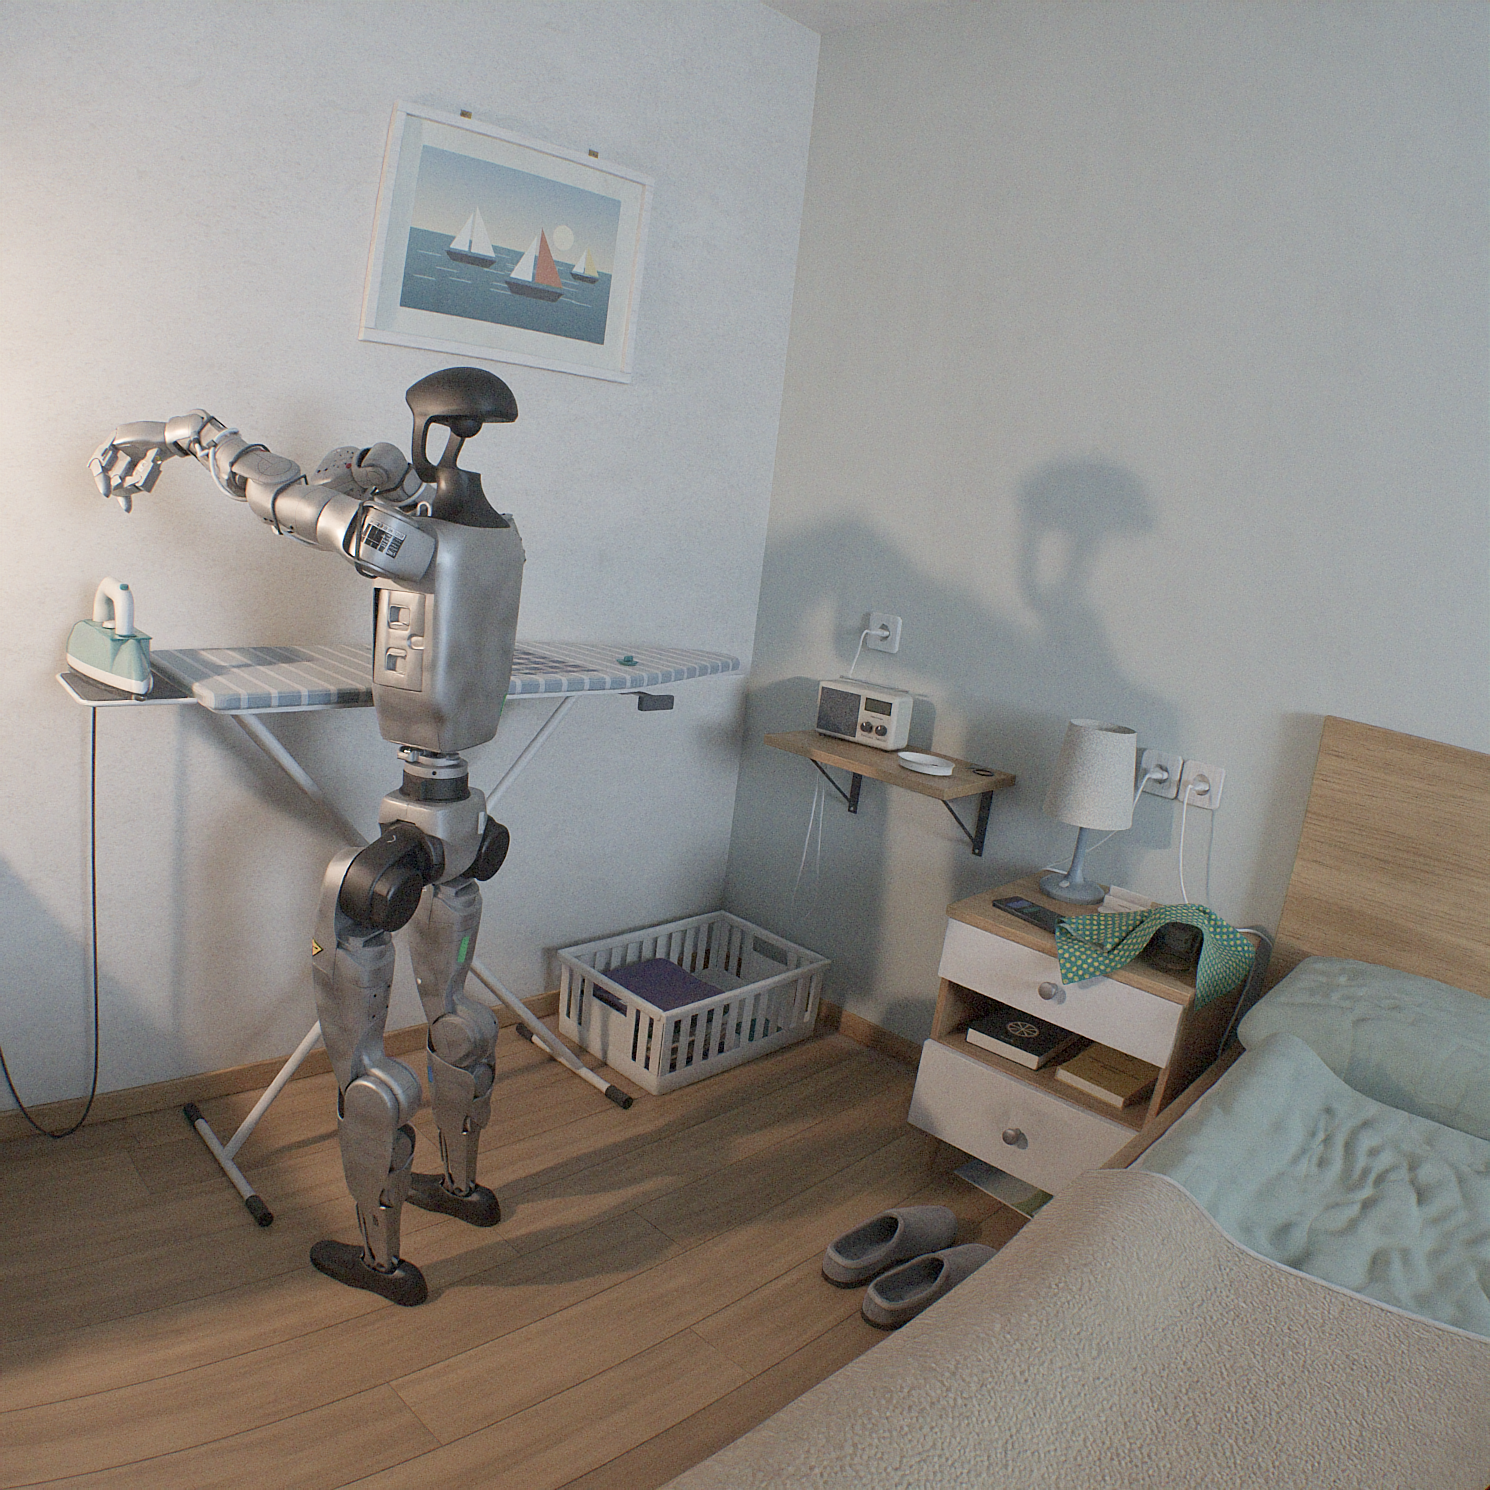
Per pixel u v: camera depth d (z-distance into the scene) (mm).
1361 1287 738
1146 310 1829
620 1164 1855
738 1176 1857
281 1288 1376
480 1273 1502
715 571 2483
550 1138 1911
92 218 1359
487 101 1782
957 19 2032
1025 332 2024
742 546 2526
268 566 1736
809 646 2499
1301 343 1617
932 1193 1844
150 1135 1676
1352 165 1481
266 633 1761
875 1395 571
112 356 1452
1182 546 1830
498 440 2001
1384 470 1537
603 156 1994
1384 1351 616
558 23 1830
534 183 1895
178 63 1366
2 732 1459
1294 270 1604
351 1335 1311
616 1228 1666
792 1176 1872
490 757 2157
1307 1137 994
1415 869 1505
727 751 2647
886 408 2291
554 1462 1141
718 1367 1359
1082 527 1977
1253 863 1764
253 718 1489
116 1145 1620
